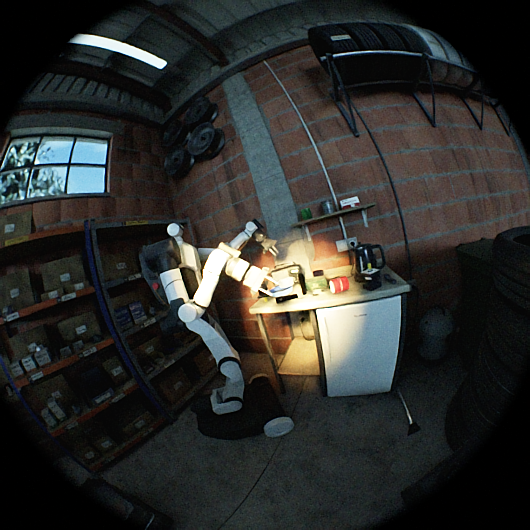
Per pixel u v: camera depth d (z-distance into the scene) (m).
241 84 1.258
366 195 1.105
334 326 0.853
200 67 1.402
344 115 0.959
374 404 0.716
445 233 0.813
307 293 1.052
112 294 1.203
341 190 1.189
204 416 0.824
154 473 0.329
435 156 0.692
